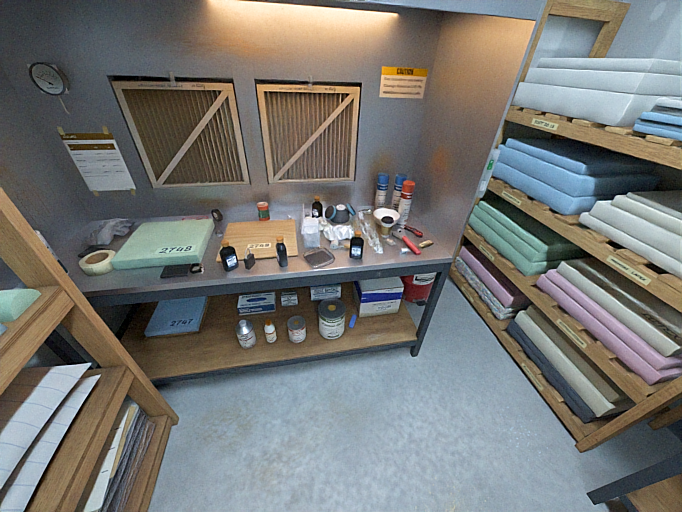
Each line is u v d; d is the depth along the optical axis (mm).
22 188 1039
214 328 1649
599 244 1191
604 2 1418
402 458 1300
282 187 1493
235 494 1163
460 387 1604
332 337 1616
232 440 1331
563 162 1374
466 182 1109
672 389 974
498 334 1864
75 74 1043
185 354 1496
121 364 1016
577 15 1432
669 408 1422
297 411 1457
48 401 750
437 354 1784
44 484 723
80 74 1046
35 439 731
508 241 1746
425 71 1283
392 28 1158
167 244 1167
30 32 949
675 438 1405
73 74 1042
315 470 1247
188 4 991
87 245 1218
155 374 1394
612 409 1242
